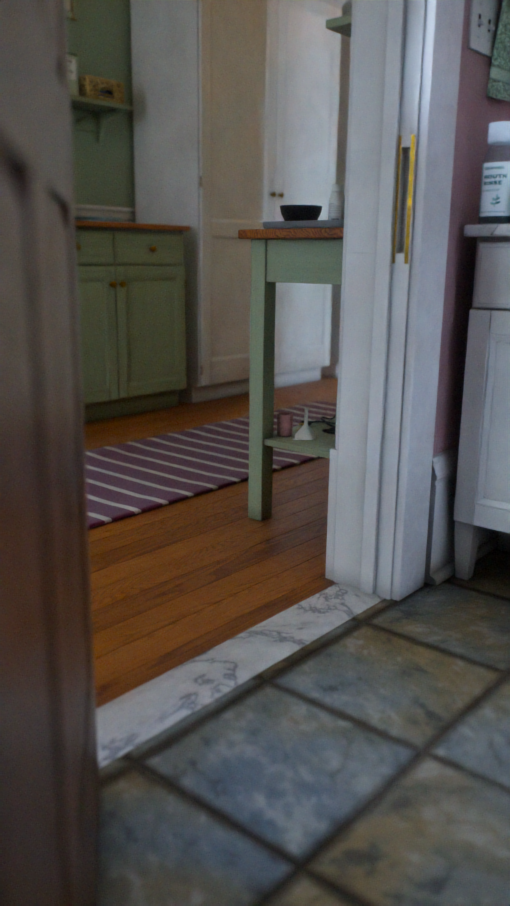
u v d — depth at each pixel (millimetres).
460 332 1770
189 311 3920
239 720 1271
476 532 1816
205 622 1611
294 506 2370
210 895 923
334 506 1787
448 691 1364
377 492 1683
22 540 374
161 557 1957
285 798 1089
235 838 1013
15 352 369
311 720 1273
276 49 3957
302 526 2194
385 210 1550
